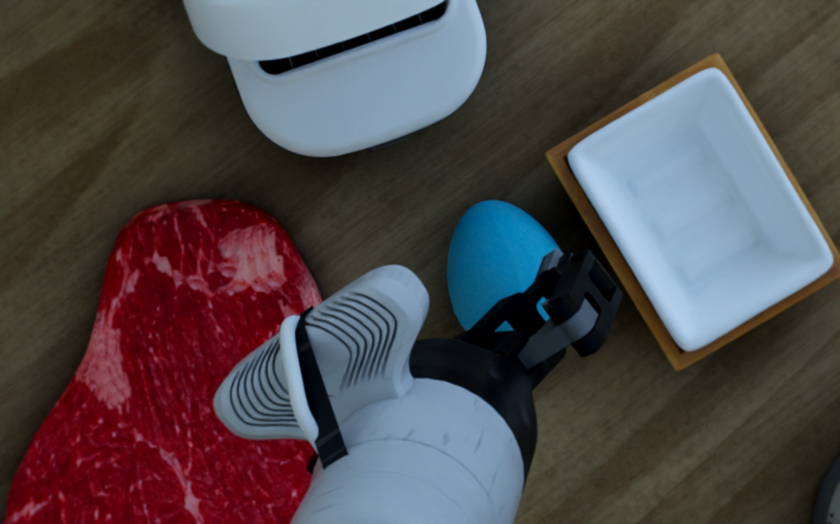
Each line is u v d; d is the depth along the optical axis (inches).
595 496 37.74
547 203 37.92
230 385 27.88
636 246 36.12
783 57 38.04
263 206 37.87
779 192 36.08
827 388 37.84
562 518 37.72
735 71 38.03
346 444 26.65
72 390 37.08
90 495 36.95
